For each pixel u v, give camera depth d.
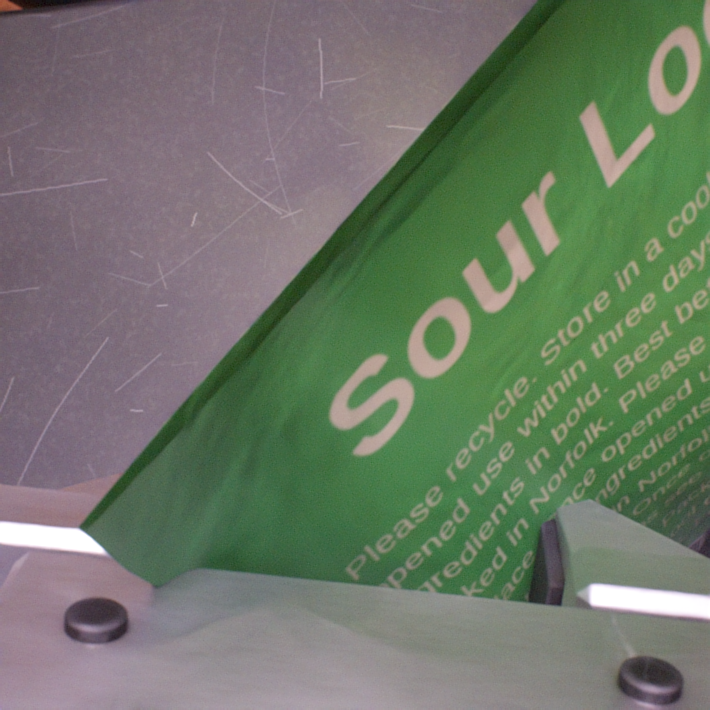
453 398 0.165
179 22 0.375
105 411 0.339
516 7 0.364
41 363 0.345
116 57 0.374
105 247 0.354
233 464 0.143
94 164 0.363
